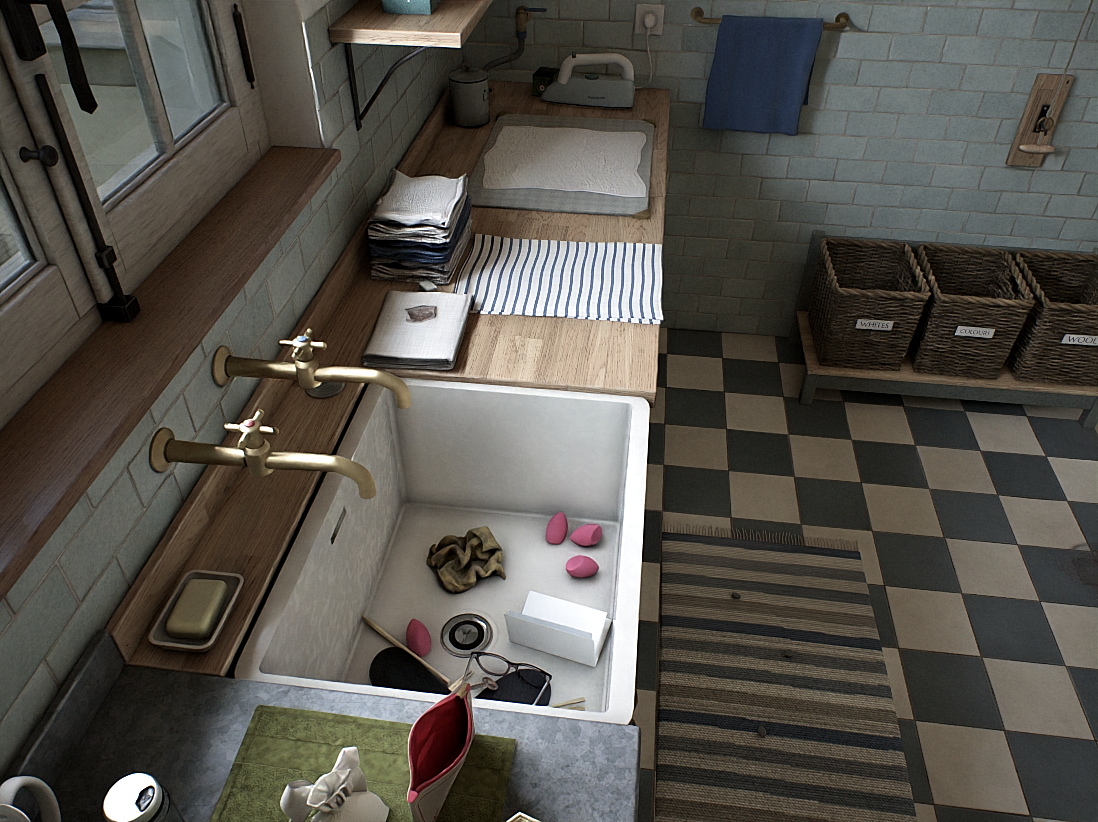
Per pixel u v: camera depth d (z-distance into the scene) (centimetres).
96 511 100.3
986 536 243.4
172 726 99.1
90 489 98.7
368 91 183.0
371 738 97.6
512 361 155.0
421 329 158.0
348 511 137.1
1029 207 277.5
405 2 163.1
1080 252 281.6
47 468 92.8
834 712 199.8
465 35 158.8
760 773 188.2
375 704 101.4
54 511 88.2
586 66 267.1
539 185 210.6
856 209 285.3
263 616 113.0
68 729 95.0
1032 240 284.6
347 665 141.8
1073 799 184.6
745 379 300.0
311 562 122.5
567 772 95.1
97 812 91.4
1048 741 194.9
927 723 198.3
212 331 124.3
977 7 243.2
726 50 250.3
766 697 202.7
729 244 299.2
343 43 166.3
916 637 216.7
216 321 118.9
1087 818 181.4
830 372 279.0
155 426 111.7
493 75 272.4
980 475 262.9
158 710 100.7
